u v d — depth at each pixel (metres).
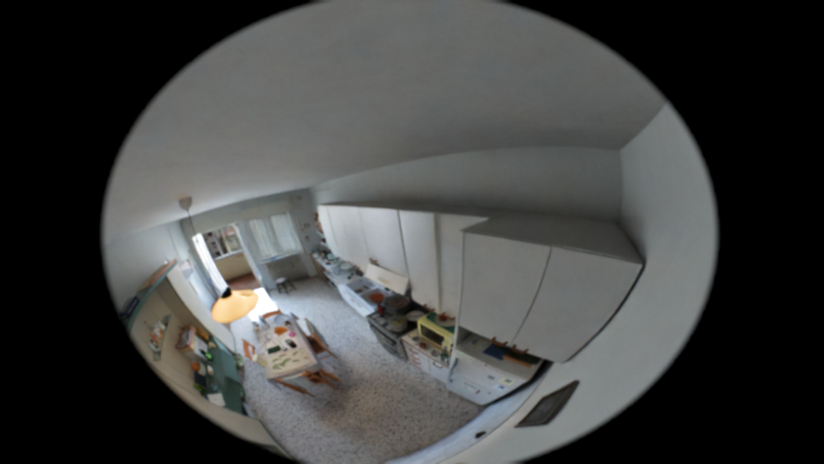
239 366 1.265
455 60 0.135
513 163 0.906
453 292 1.186
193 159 0.243
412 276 1.470
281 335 1.660
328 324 2.790
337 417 0.881
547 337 0.492
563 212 0.798
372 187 2.035
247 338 2.067
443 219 1.034
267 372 1.001
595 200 0.635
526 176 0.884
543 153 0.751
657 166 0.133
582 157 0.599
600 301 0.332
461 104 0.320
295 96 0.191
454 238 1.025
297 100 0.208
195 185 0.493
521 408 0.328
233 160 0.426
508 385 0.649
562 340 0.440
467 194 1.224
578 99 0.165
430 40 0.086
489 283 0.646
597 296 0.341
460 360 0.916
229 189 1.031
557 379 0.342
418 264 1.343
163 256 1.200
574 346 0.396
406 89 0.241
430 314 1.573
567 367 0.362
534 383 0.545
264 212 3.567
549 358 0.483
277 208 3.762
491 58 0.115
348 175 2.365
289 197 3.938
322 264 3.722
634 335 0.122
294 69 0.108
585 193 0.666
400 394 1.368
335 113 0.317
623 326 0.196
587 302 0.368
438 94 0.268
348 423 0.802
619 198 0.521
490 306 0.674
